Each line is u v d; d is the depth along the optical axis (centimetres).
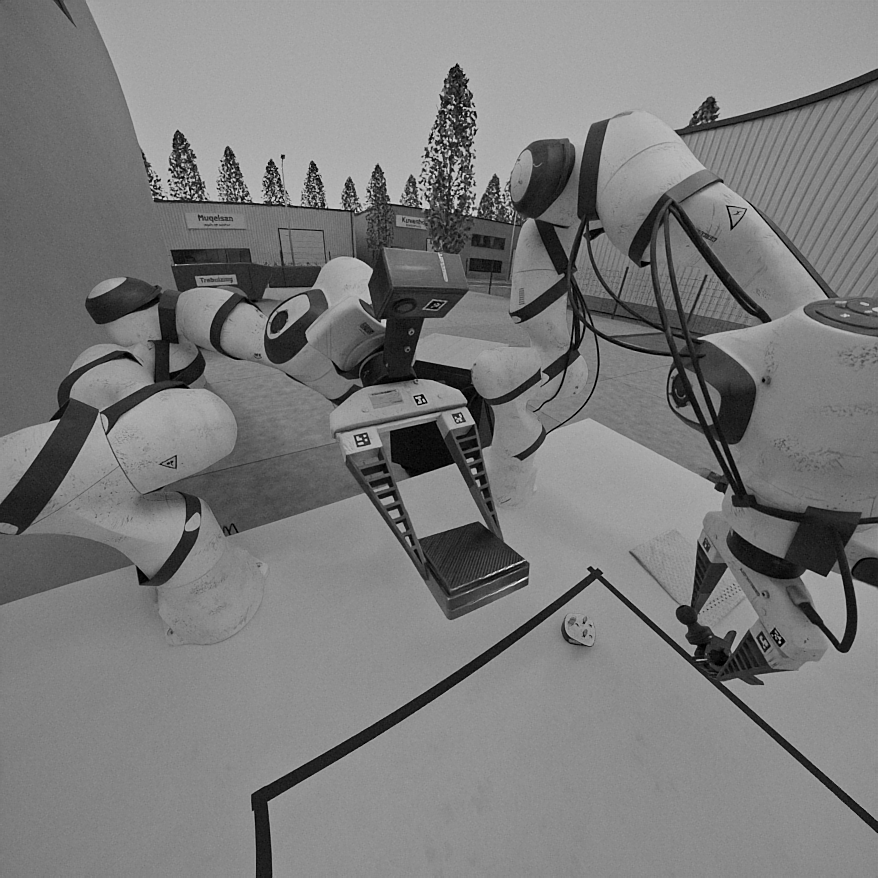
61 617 39.3
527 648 43.8
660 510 72.6
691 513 71.9
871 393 12.8
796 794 28.6
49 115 115.3
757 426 18.9
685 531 66.4
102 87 164.7
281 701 35.3
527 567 21.6
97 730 29.4
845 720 34.3
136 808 25.1
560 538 63.8
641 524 68.2
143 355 43.0
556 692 38.5
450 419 30.3
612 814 27.4
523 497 71.2
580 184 33.1
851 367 13.1
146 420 27.6
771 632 20.3
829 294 21.9
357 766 30.4
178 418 29.6
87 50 157.5
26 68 110.5
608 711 36.4
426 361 150.9
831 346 13.7
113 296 38.4
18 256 87.9
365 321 26.7
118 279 39.8
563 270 47.8
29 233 93.9
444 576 20.3
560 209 40.5
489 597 20.3
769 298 25.4
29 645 35.6
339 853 24.2
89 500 24.3
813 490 16.3
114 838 23.7
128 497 27.6
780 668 20.2
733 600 50.5
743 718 34.7
